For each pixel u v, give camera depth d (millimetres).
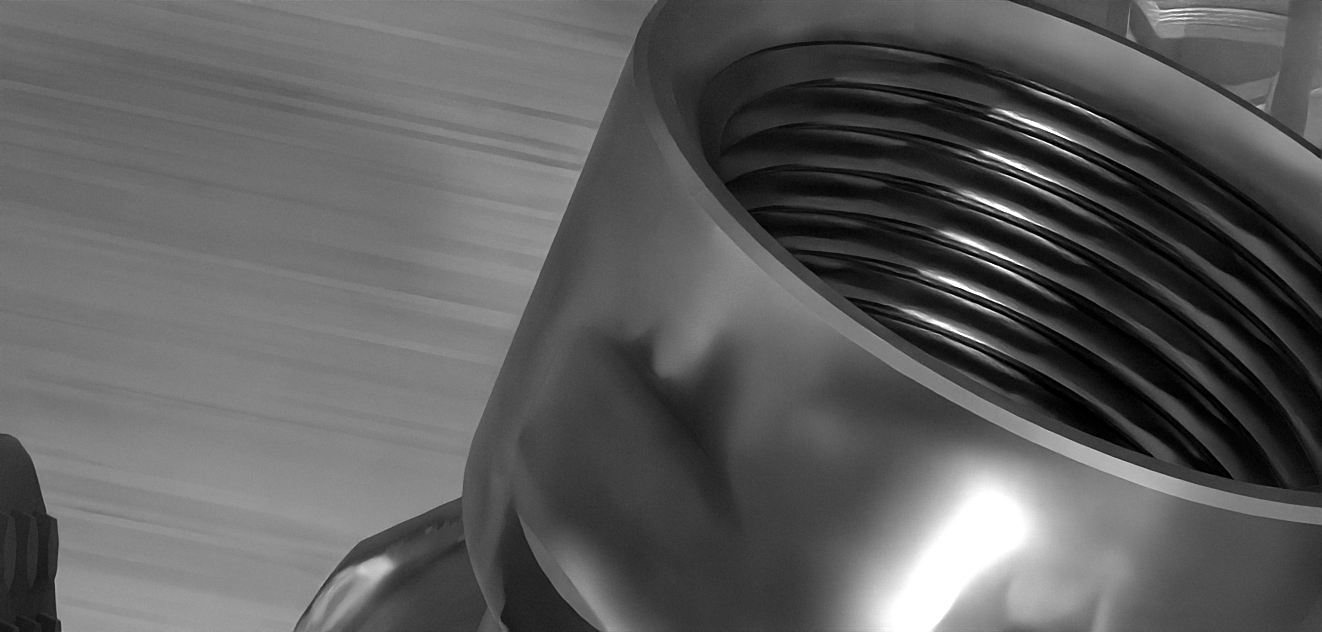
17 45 217
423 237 221
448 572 131
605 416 99
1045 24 116
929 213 117
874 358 90
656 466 97
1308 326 113
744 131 109
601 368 99
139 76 219
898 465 91
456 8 224
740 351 93
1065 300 119
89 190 217
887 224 118
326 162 220
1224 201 115
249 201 219
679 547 96
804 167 113
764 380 92
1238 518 90
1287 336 112
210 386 216
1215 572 91
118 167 218
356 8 222
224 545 215
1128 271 116
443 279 221
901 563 92
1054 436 89
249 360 217
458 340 220
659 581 97
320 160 220
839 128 115
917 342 120
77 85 218
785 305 91
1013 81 115
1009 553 91
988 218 118
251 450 216
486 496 104
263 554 215
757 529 93
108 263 216
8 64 217
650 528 97
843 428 91
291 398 217
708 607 95
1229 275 114
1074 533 90
